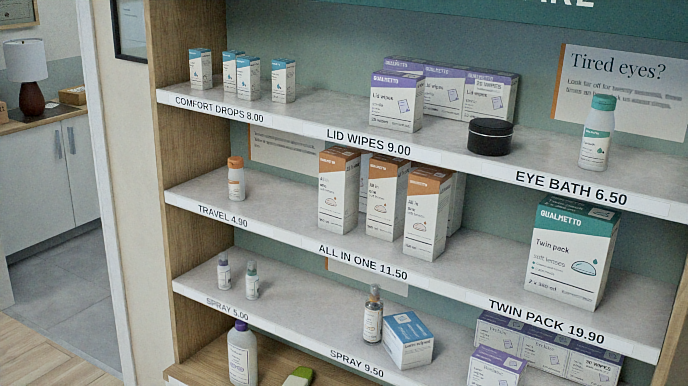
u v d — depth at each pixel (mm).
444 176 1241
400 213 1362
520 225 1372
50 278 3337
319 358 1844
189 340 1808
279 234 1414
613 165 1088
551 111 1257
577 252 1114
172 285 1690
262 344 1899
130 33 1858
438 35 1334
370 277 1643
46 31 3632
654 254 1236
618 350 1070
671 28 875
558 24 956
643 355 1048
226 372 1772
